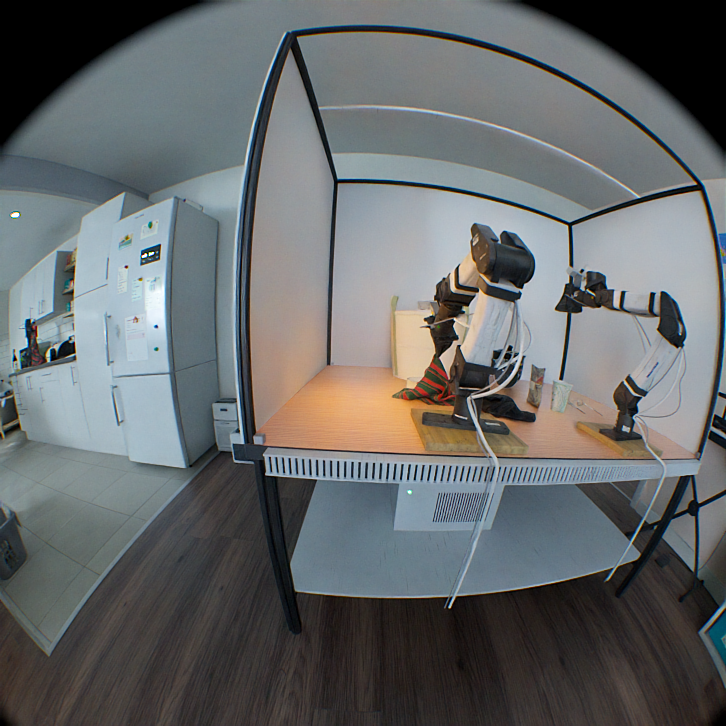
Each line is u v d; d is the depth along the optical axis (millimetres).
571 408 941
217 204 1589
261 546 1189
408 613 896
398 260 1314
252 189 345
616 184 517
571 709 402
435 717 508
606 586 850
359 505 1164
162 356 1417
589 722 322
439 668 673
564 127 605
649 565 868
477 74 446
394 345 1197
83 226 1060
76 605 599
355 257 1317
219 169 1437
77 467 1569
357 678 650
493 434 570
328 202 1078
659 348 428
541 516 1068
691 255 368
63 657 360
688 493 871
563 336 1396
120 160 785
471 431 582
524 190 1463
